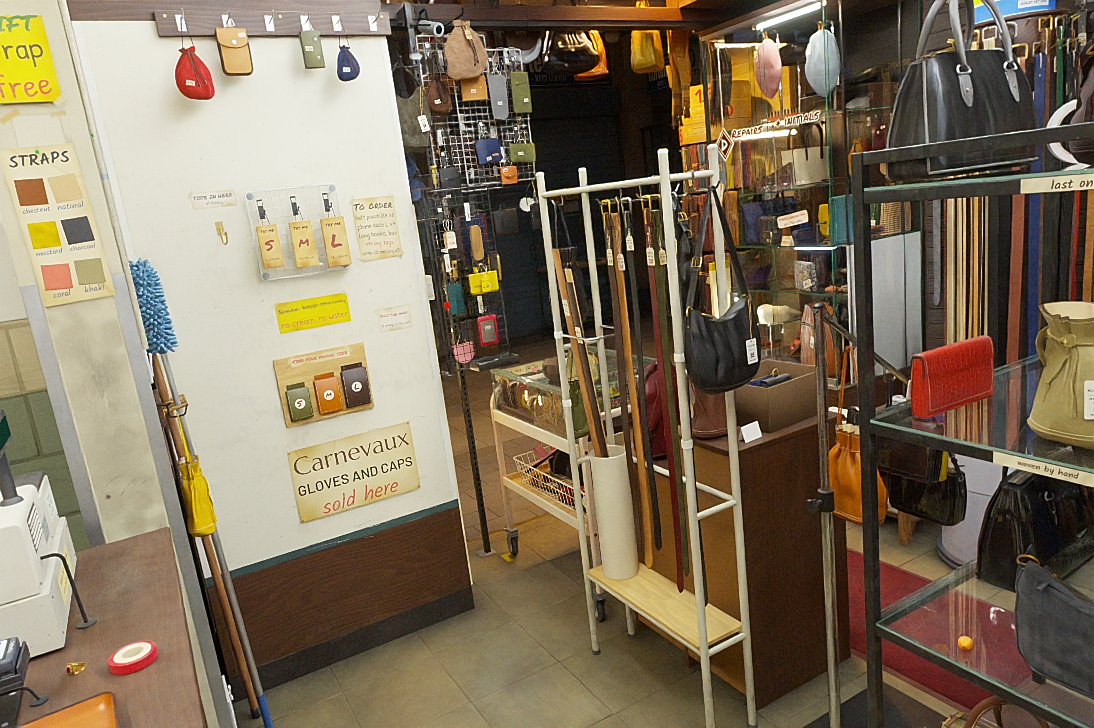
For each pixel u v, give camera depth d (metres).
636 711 2.276
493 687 2.472
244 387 2.440
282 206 2.425
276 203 2.415
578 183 8.978
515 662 2.592
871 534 1.431
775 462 2.114
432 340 2.740
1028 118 1.259
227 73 2.243
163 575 1.467
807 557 2.235
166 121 2.233
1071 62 2.332
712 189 1.725
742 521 2.008
